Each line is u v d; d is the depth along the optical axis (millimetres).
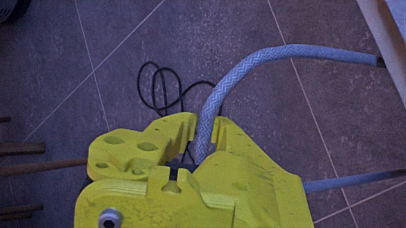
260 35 1431
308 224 154
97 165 153
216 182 150
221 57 1528
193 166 168
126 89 1833
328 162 1281
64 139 2105
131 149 157
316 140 1305
